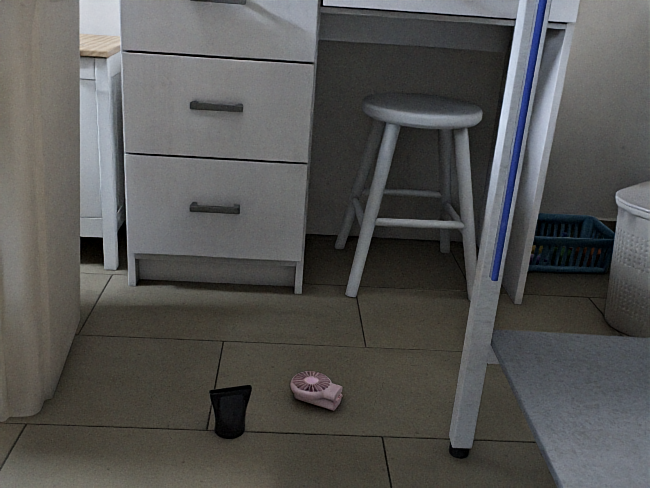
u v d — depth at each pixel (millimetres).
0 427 1180
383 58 1928
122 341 1463
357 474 1132
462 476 1145
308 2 1460
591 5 1894
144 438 1179
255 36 1481
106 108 1629
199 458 1142
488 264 1057
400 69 1940
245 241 1649
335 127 1993
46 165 1113
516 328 1636
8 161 1029
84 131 1653
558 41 1554
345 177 2048
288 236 1648
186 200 1608
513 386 985
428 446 1210
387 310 1676
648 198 1614
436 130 2006
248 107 1535
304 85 1522
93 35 1817
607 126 2017
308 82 1520
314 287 1767
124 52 1485
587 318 1709
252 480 1103
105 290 1673
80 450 1140
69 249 1358
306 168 1589
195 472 1111
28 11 975
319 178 2047
